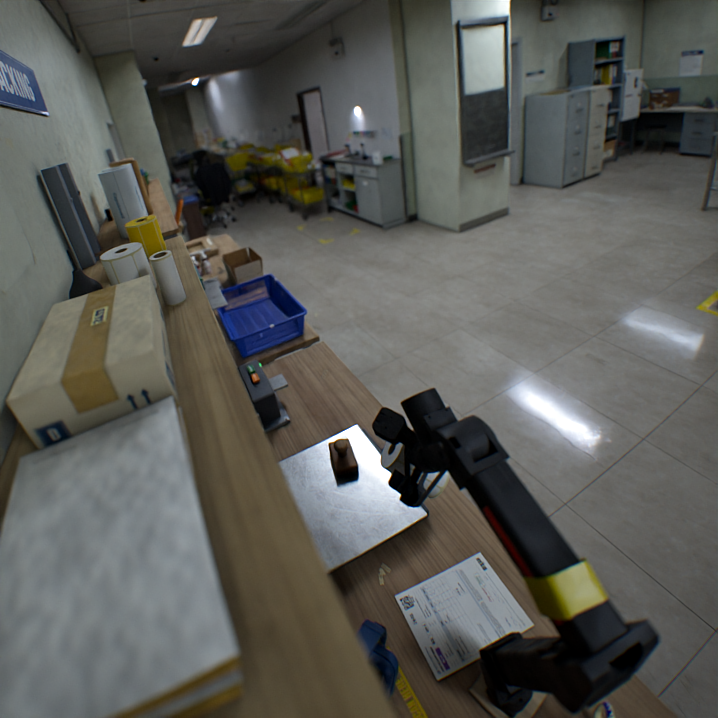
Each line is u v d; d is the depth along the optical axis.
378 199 4.627
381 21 4.067
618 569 1.144
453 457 0.434
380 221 4.743
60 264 0.891
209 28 4.071
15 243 0.667
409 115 4.372
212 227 6.535
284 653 0.203
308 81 6.184
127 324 0.473
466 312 2.799
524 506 0.372
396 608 0.643
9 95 0.847
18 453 0.402
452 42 3.470
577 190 4.697
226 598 0.238
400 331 2.756
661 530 1.208
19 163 0.813
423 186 4.560
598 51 5.031
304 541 0.266
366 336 2.785
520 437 1.748
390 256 3.999
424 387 2.197
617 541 1.227
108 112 4.185
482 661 0.468
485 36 3.570
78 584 0.238
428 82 3.934
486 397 2.025
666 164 4.940
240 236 5.723
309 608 0.224
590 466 1.524
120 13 2.913
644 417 1.661
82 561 0.254
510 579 0.642
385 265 3.824
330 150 6.234
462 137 3.821
